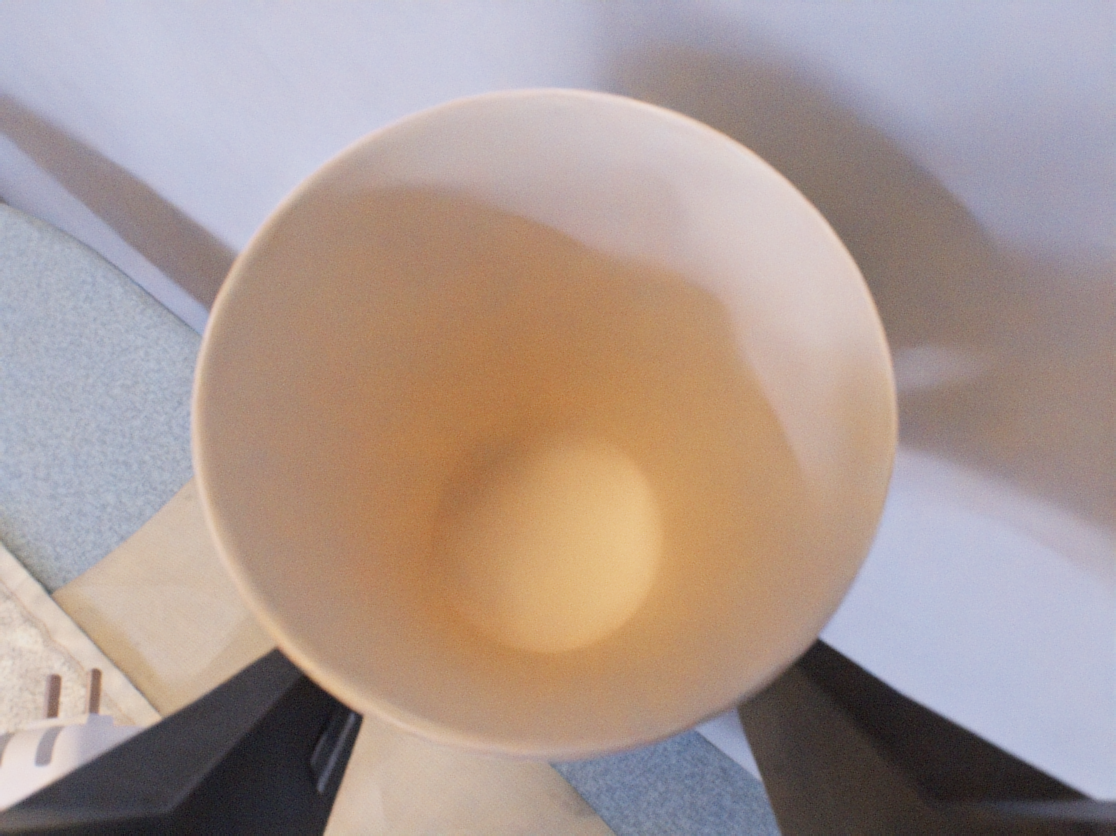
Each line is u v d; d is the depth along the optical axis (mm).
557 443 193
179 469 314
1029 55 81
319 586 88
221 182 319
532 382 165
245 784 79
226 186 319
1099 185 87
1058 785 69
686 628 111
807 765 91
